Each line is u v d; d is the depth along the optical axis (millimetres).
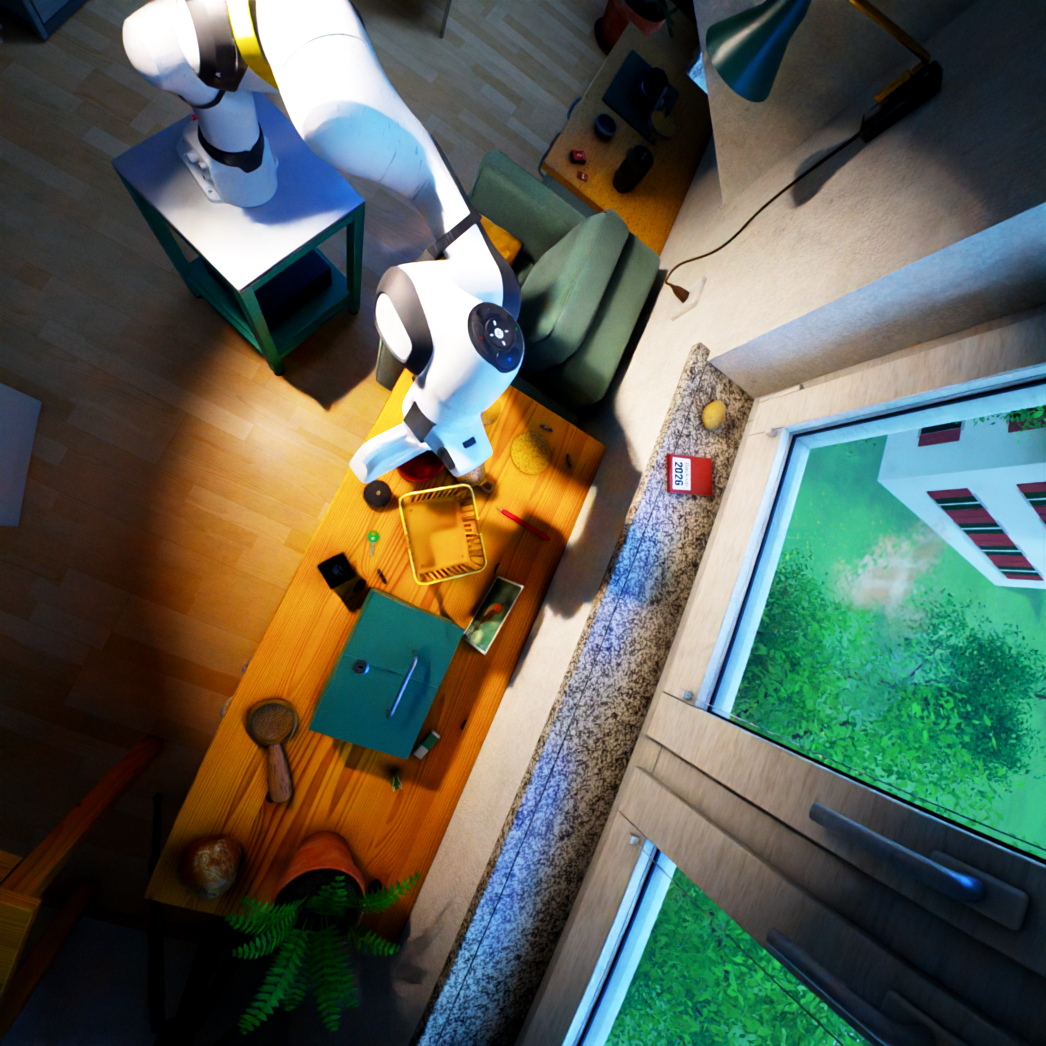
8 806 1072
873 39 657
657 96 1308
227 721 714
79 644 1175
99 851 1156
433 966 670
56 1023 808
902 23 620
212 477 1334
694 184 1372
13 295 1128
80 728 1163
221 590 1332
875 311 569
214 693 1310
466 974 593
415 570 796
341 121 394
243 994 1120
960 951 296
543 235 1242
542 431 964
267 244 912
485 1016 597
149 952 814
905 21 616
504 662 910
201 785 692
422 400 491
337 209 971
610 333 1068
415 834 825
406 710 745
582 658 683
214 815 696
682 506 770
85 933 1050
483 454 560
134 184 812
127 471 1243
